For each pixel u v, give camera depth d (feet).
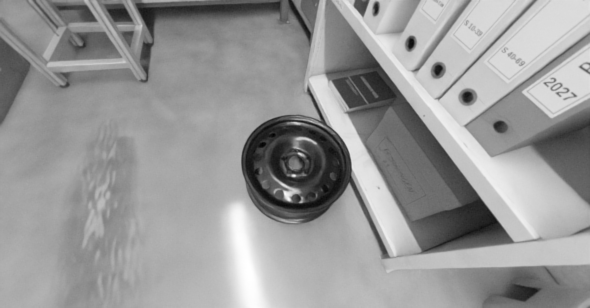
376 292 2.606
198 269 2.536
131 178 3.014
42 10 3.937
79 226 2.637
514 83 1.219
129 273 2.445
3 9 4.628
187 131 3.515
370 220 3.063
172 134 3.455
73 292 2.305
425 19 1.590
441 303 2.618
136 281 2.414
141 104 3.700
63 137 3.228
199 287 2.446
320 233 2.897
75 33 4.072
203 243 2.684
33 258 2.424
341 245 2.845
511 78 1.226
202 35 4.893
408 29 1.747
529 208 1.271
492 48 1.280
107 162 3.098
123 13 5.011
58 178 2.909
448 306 2.609
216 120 3.692
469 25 1.342
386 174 2.973
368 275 2.693
